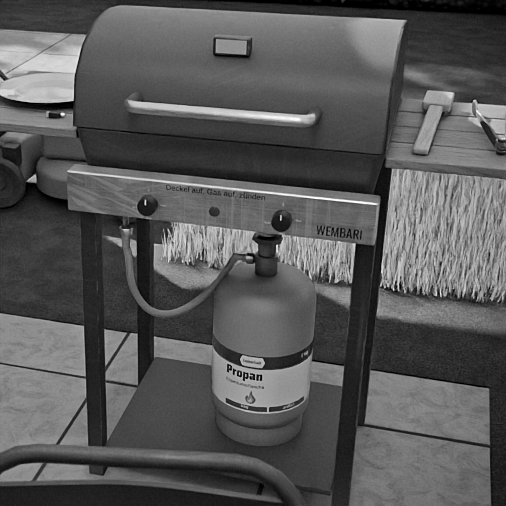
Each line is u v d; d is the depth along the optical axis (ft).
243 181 6.087
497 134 6.235
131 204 6.240
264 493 7.307
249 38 5.923
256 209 5.990
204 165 6.174
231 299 6.961
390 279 10.254
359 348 6.377
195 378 8.227
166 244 11.003
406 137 6.172
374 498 7.250
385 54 5.815
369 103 5.714
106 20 6.438
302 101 5.826
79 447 3.606
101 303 6.927
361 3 23.409
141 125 6.164
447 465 7.601
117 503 3.699
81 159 12.250
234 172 6.137
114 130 6.246
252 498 3.582
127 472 7.541
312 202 5.861
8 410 8.309
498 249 10.597
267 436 7.336
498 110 6.673
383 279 10.298
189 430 7.559
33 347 9.253
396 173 12.999
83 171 6.268
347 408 6.590
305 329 7.028
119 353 9.138
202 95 5.999
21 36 21.096
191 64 6.049
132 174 6.211
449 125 6.385
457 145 6.026
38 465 7.630
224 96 5.960
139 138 6.203
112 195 6.255
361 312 6.267
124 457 3.572
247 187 5.991
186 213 6.147
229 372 7.177
